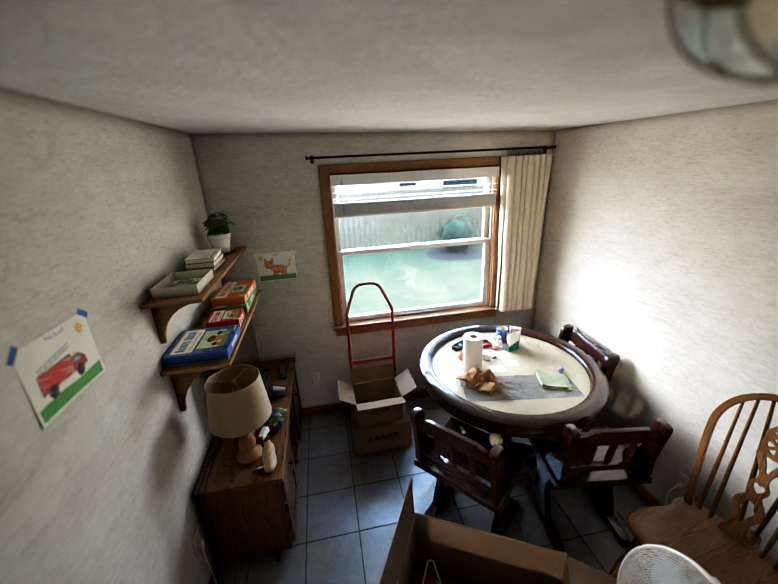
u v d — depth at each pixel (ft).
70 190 3.564
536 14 1.648
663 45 2.157
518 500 7.227
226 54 2.132
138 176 4.957
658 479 6.777
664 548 3.939
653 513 5.353
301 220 8.210
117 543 3.698
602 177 7.333
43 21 1.597
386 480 7.833
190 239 6.646
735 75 1.154
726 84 3.413
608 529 6.600
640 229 6.587
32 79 2.611
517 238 8.963
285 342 9.136
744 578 4.513
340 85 3.057
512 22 1.738
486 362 7.739
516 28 1.819
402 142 8.069
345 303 9.257
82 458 3.336
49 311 3.133
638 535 5.066
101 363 3.732
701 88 3.589
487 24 1.756
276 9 1.530
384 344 9.715
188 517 5.356
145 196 5.095
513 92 3.565
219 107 4.057
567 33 1.910
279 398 7.623
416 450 6.237
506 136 8.476
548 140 8.706
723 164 5.135
